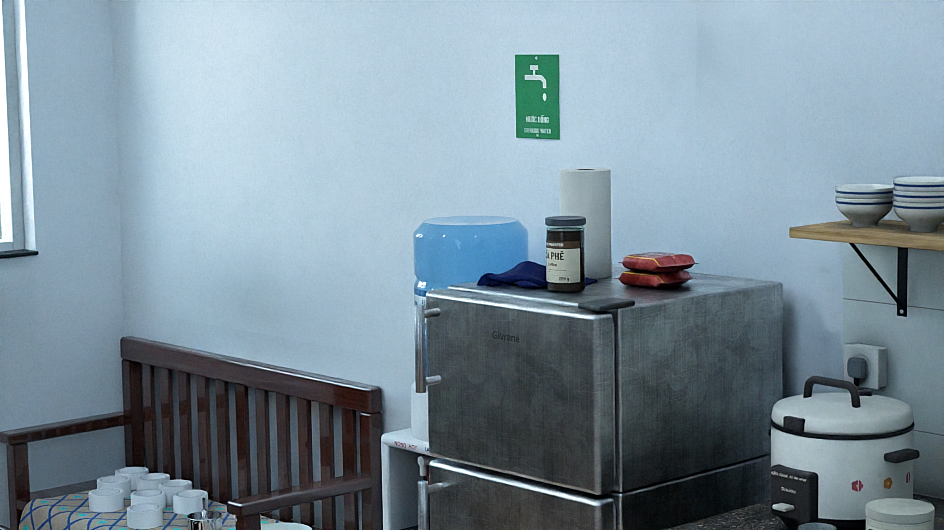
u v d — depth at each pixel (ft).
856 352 12.567
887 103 12.344
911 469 11.482
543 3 14.617
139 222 19.239
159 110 18.767
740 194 13.338
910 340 12.368
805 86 12.825
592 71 14.297
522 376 12.202
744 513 12.029
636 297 12.264
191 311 18.685
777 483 11.457
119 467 19.756
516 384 12.252
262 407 17.714
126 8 19.037
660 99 13.813
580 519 11.929
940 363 12.212
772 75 13.025
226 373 18.006
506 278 12.842
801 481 11.300
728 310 12.503
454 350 12.676
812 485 11.271
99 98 19.239
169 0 18.448
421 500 12.780
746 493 12.786
